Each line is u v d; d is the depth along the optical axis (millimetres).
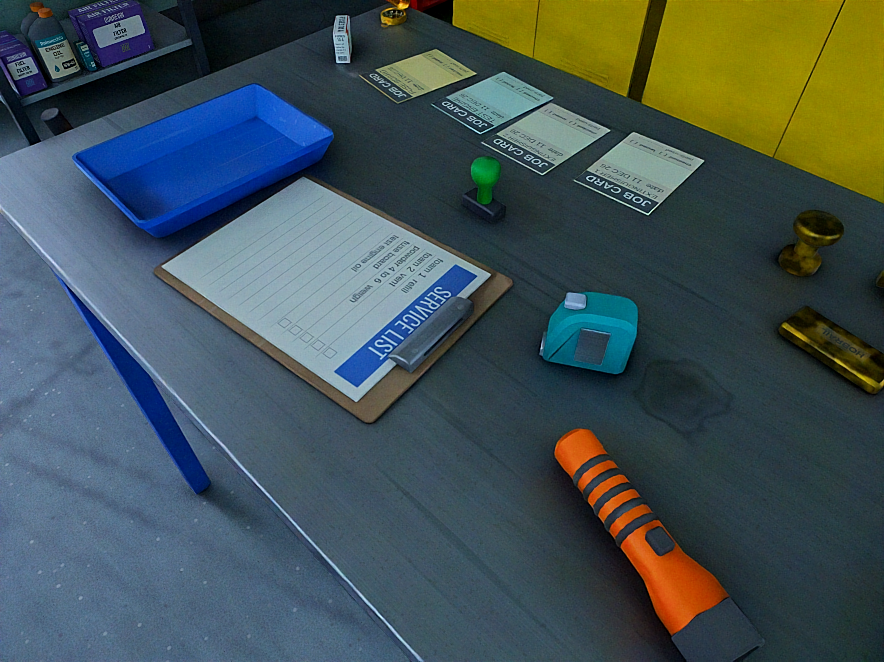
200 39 2540
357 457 535
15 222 740
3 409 1590
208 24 3066
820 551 481
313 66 992
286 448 540
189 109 830
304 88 947
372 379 581
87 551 1350
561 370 596
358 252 696
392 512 502
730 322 636
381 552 481
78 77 2306
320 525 495
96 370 1671
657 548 437
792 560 477
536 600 458
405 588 463
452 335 619
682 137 859
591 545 484
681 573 426
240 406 569
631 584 465
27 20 2180
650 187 782
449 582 466
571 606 455
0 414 1580
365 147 843
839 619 449
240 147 836
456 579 467
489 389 581
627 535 456
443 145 846
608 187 782
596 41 2318
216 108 851
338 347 606
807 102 1883
